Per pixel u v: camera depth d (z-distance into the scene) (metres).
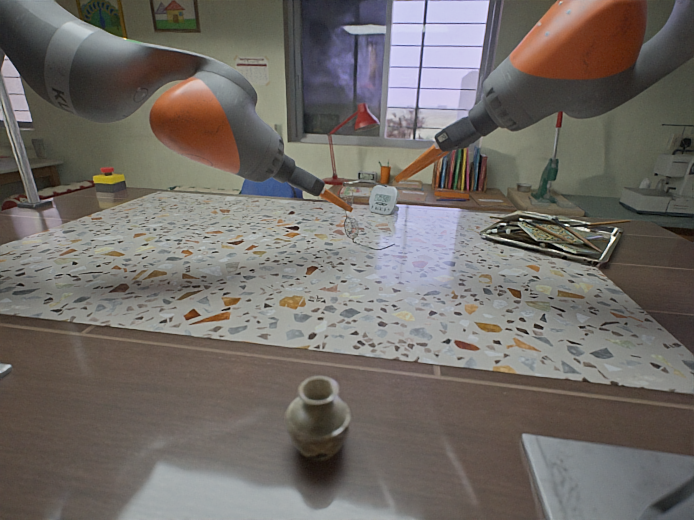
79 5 2.353
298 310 0.623
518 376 0.489
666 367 0.513
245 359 0.503
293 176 0.708
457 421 0.416
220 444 0.379
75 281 0.693
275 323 0.584
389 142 2.431
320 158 2.463
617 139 2.129
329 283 0.718
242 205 1.222
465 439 0.394
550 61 0.496
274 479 0.346
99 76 0.548
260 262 0.800
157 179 2.726
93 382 0.454
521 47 0.530
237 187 2.641
